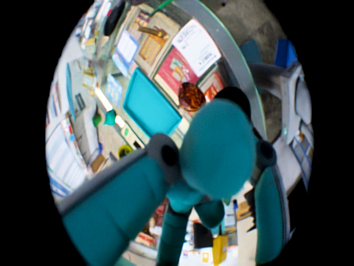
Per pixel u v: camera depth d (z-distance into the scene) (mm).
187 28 129
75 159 914
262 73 293
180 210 52
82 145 1194
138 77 206
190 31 131
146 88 221
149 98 235
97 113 1506
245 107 190
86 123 1158
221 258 243
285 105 136
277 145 844
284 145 661
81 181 1349
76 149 917
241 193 417
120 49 163
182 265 2486
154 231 2779
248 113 192
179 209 52
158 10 103
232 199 465
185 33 136
